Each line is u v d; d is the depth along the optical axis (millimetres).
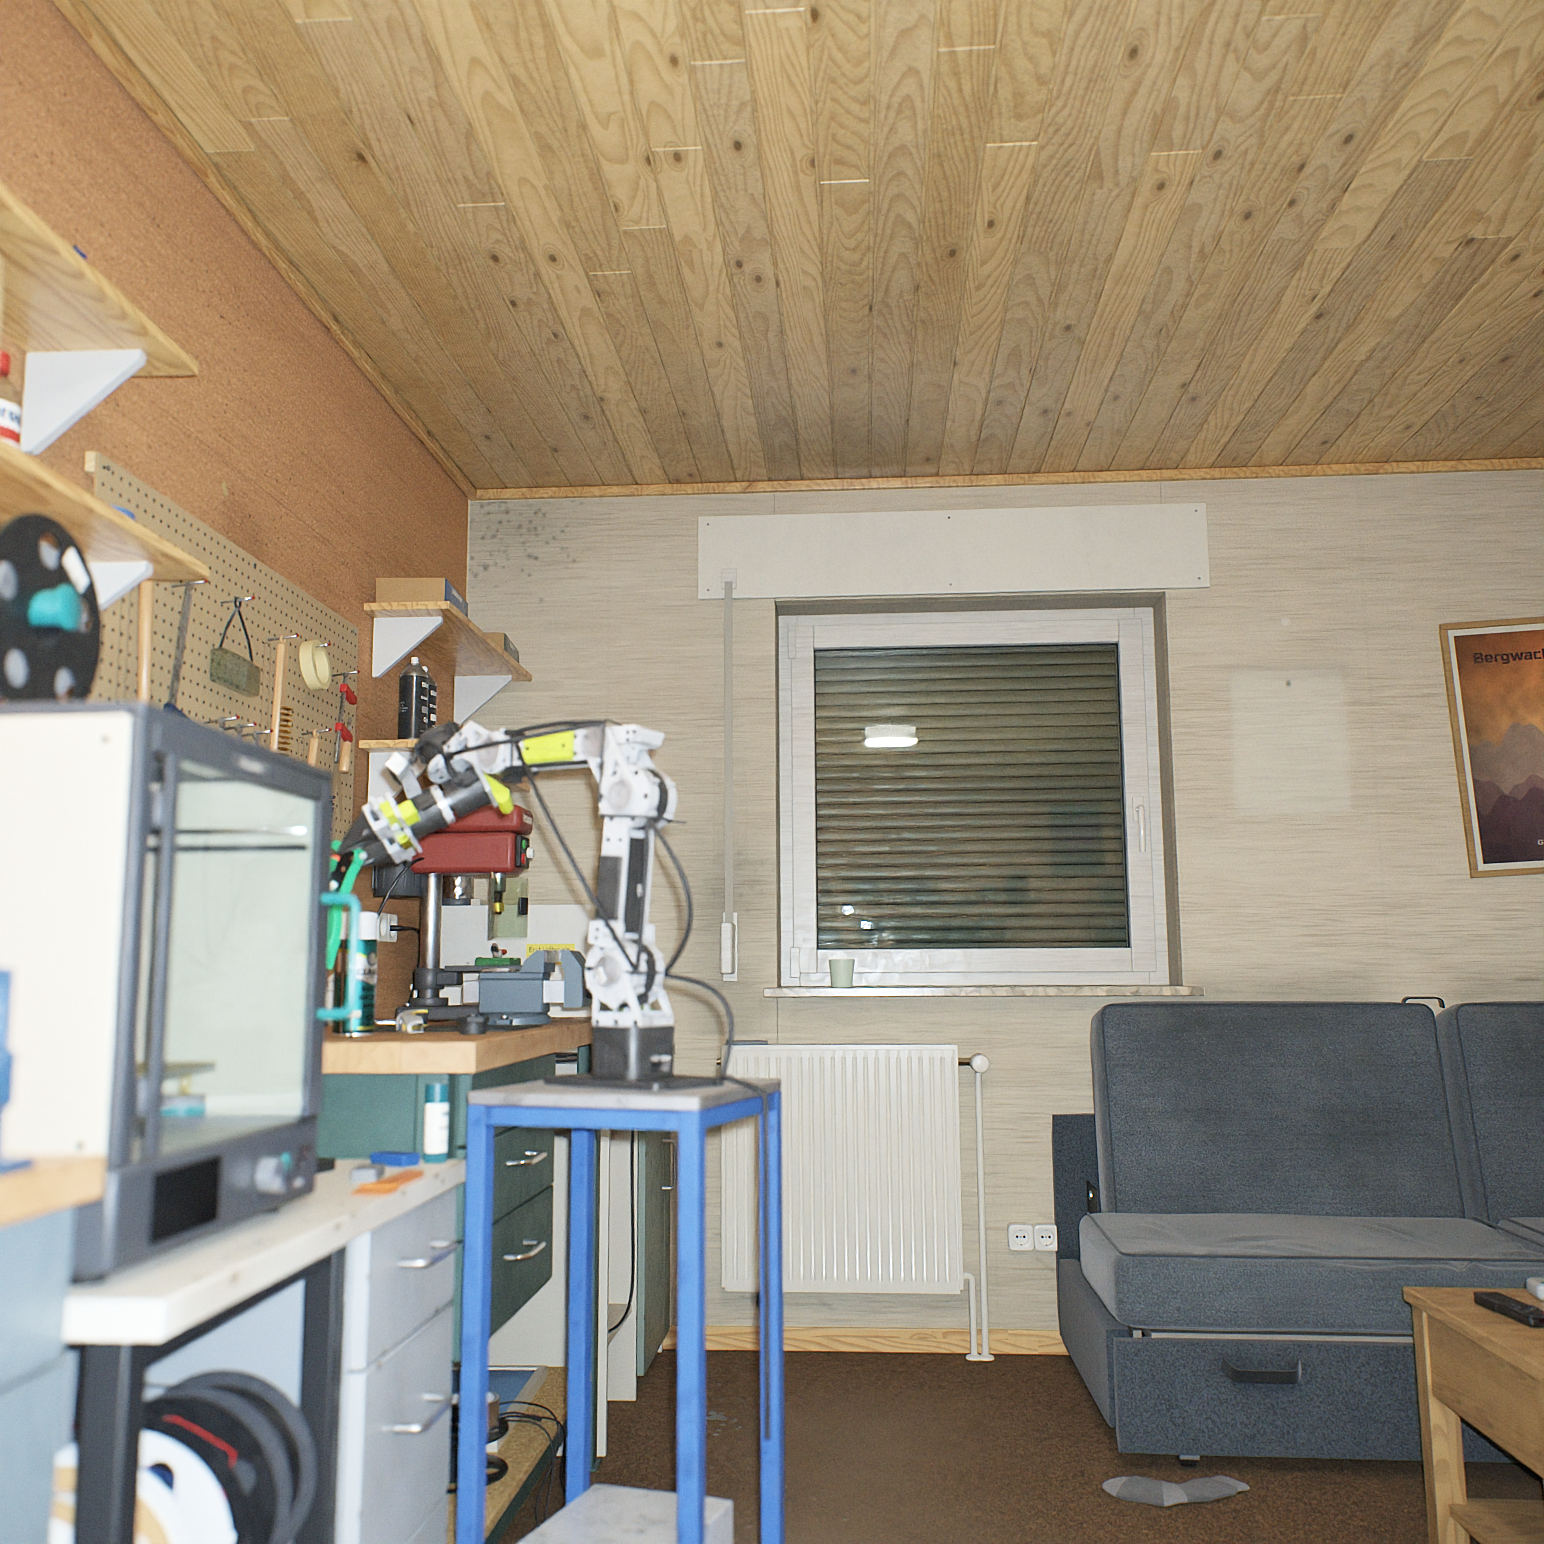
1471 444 3922
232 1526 1305
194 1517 1275
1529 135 2482
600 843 4075
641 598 4166
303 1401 1494
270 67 2274
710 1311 3880
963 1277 3740
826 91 2338
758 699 4101
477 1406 1717
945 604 4189
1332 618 4021
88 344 1971
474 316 3123
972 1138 3895
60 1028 1141
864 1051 3836
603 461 4003
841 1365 3696
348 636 3162
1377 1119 3561
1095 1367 3157
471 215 2711
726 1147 3827
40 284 1802
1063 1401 3381
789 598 4132
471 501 4242
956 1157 3781
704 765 4086
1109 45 2229
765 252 2853
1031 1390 3470
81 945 1149
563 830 4088
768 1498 1873
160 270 2395
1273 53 2253
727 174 2576
